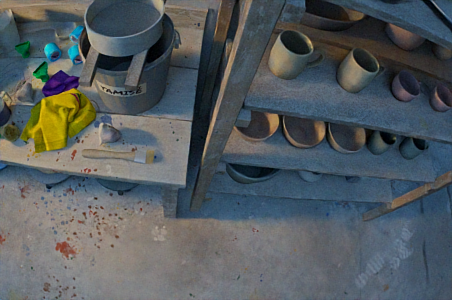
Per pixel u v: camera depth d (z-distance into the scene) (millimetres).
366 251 1558
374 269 1522
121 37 628
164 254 1378
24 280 1167
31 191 1351
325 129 970
